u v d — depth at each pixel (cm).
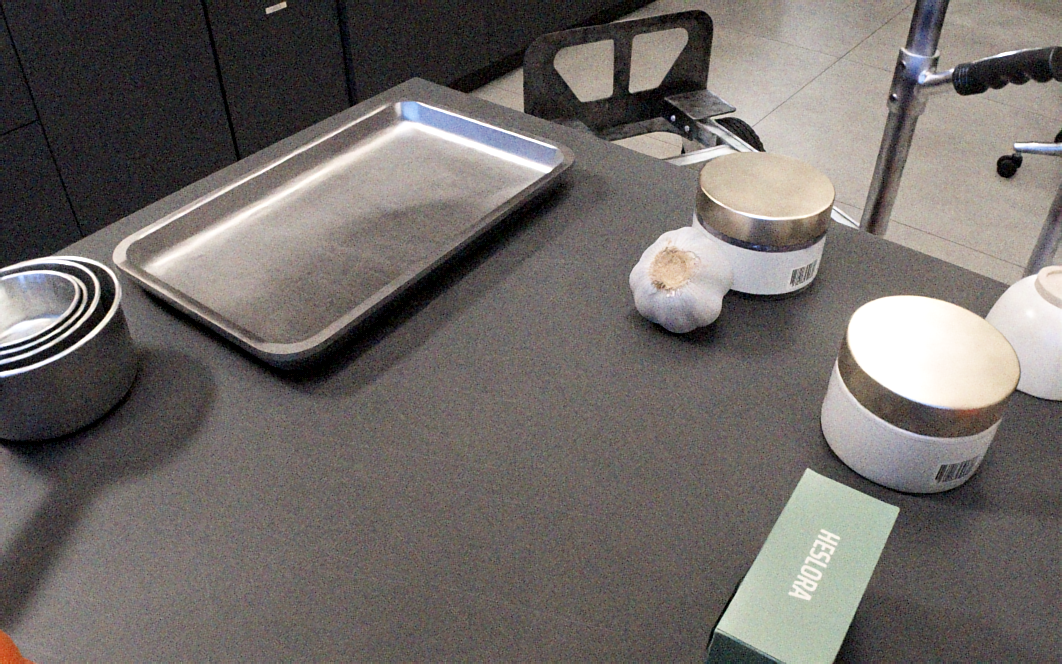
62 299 39.4
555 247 49.5
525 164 55.9
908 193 211.0
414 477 36.3
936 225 199.7
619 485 36.0
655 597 31.8
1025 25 309.0
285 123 201.6
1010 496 35.3
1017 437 37.9
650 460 37.0
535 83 170.8
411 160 56.8
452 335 43.5
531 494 35.6
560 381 40.9
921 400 32.4
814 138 233.4
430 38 226.8
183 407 39.5
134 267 44.4
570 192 54.3
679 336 43.4
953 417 32.3
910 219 201.7
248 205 51.8
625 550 33.4
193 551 33.3
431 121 59.5
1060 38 299.7
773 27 299.6
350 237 49.7
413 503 35.2
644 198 53.7
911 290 46.4
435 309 45.1
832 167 220.8
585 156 58.0
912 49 83.4
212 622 30.9
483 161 56.6
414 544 33.7
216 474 36.4
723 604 31.5
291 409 39.4
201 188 55.0
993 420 33.1
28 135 151.3
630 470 36.6
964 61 279.0
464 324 44.2
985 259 189.0
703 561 33.0
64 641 30.0
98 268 40.1
